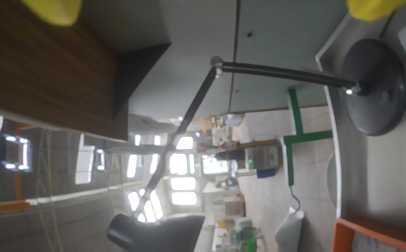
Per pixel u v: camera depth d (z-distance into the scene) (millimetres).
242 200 9641
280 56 379
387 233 124
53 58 166
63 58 183
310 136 547
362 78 213
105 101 285
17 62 113
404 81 132
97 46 260
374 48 175
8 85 104
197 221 206
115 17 232
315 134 546
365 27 194
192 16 255
